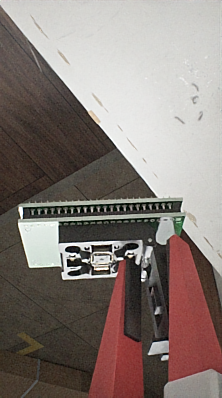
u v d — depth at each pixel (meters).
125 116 0.450
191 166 0.490
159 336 0.188
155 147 0.474
